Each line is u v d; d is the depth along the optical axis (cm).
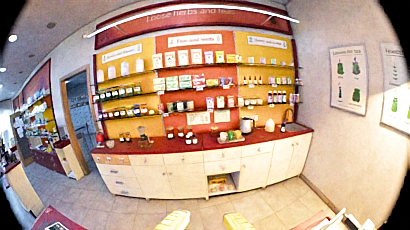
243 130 148.2
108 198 139.9
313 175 127.0
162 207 139.8
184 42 138.1
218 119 165.4
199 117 163.2
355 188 49.1
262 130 156.6
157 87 133.8
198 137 155.2
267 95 161.8
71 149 162.0
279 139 130.5
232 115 166.0
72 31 106.4
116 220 104.6
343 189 66.9
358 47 41.2
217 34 137.4
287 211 106.1
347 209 48.4
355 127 64.4
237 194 156.1
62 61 122.5
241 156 134.5
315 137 130.7
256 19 133.3
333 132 98.1
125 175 133.7
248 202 138.2
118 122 158.7
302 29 115.5
